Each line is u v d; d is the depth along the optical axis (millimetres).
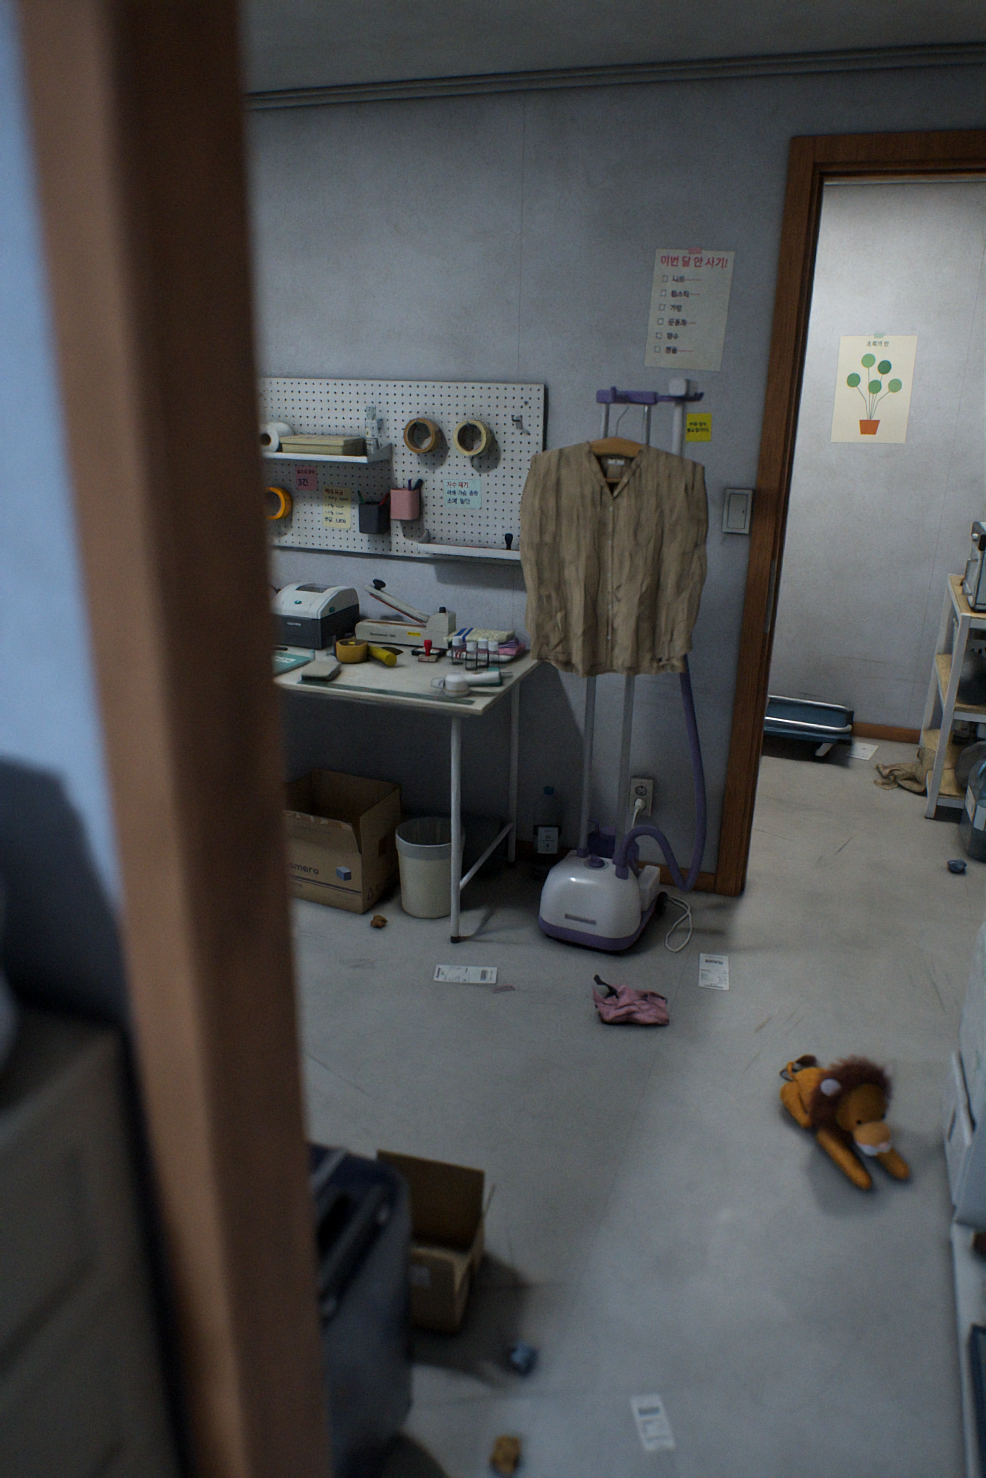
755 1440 1586
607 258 2747
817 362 4205
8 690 723
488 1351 1727
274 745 794
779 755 4402
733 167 2575
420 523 3161
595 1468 1542
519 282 2845
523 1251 1925
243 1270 858
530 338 2885
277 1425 963
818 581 4489
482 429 2936
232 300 666
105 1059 767
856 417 4222
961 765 4054
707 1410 1632
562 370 2884
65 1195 763
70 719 712
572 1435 1591
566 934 2919
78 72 544
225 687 720
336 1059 2447
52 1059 743
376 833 3081
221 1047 778
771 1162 2151
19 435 648
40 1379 748
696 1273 1883
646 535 2539
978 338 3982
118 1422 860
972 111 2369
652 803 3227
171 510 637
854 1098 2116
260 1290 893
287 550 3373
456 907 2903
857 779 4161
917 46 2340
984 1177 1878
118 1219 815
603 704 3174
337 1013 2619
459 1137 2208
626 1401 1645
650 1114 2285
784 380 2688
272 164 2969
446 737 3401
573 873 2912
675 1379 1683
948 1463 1554
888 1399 1653
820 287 4111
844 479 4317
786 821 3767
